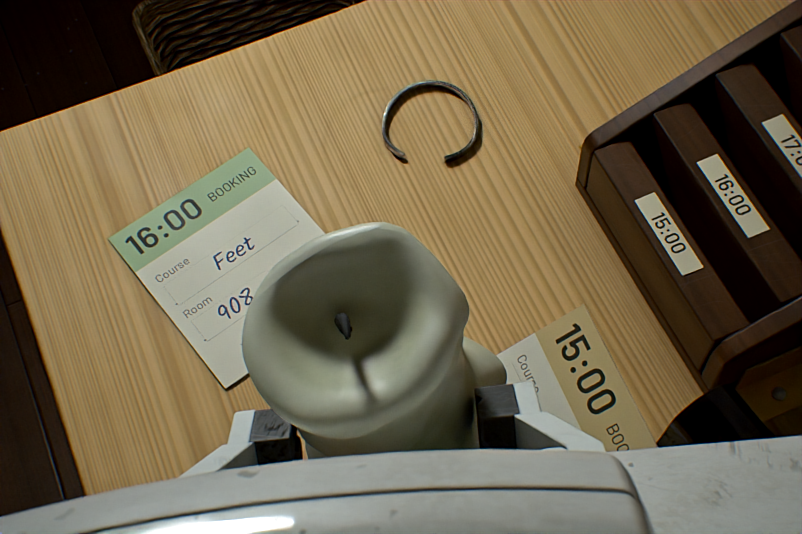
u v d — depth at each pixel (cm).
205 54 161.6
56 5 177.3
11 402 147.5
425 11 74.3
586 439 24.7
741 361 57.6
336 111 71.0
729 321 57.6
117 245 67.0
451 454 10.8
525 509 10.0
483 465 10.6
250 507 10.2
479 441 27.8
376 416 22.1
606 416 55.6
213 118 71.1
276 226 67.1
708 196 59.5
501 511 9.9
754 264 57.6
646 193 61.3
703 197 60.0
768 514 20.6
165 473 60.7
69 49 173.3
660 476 21.9
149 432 61.8
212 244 66.8
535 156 68.8
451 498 10.1
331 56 72.9
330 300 23.7
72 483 142.2
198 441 61.4
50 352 64.2
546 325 63.6
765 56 62.1
